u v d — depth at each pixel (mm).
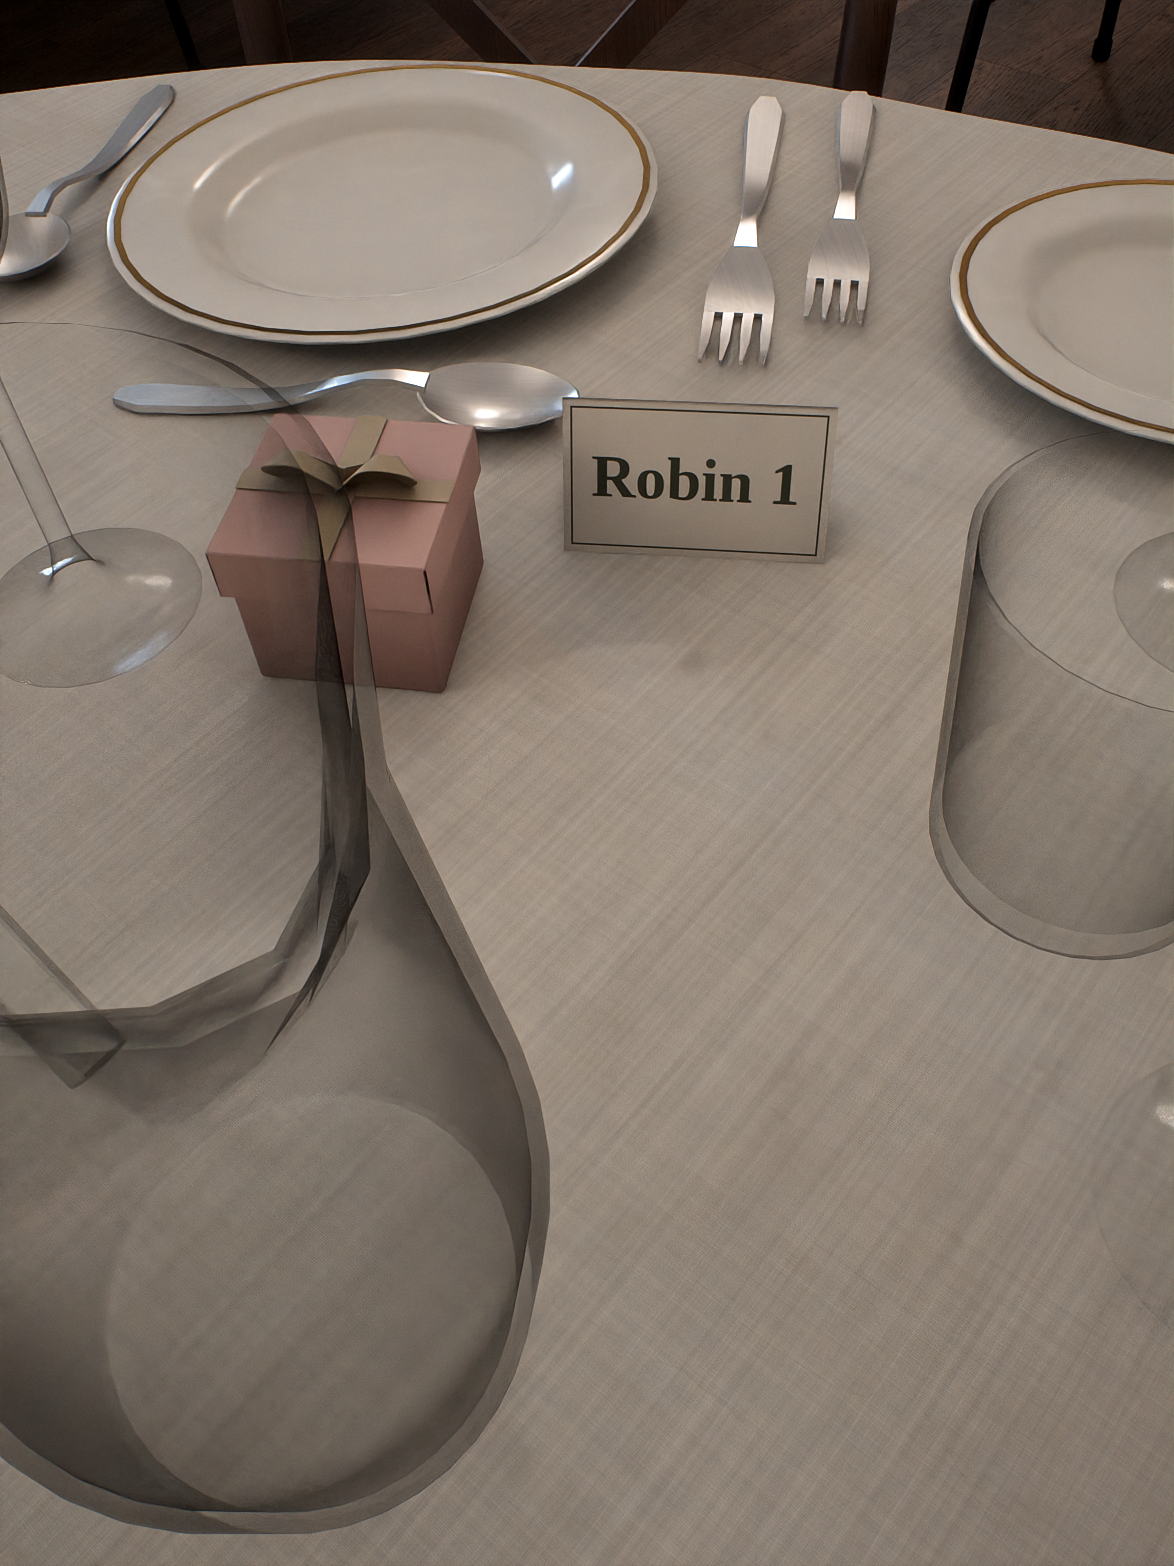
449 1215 264
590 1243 260
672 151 532
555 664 357
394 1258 259
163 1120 280
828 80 2211
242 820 330
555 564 382
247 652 366
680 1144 272
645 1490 232
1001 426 411
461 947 303
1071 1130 269
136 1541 229
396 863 319
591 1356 246
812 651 354
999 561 373
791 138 534
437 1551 227
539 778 333
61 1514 233
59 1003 299
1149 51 2235
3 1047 293
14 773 343
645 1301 252
